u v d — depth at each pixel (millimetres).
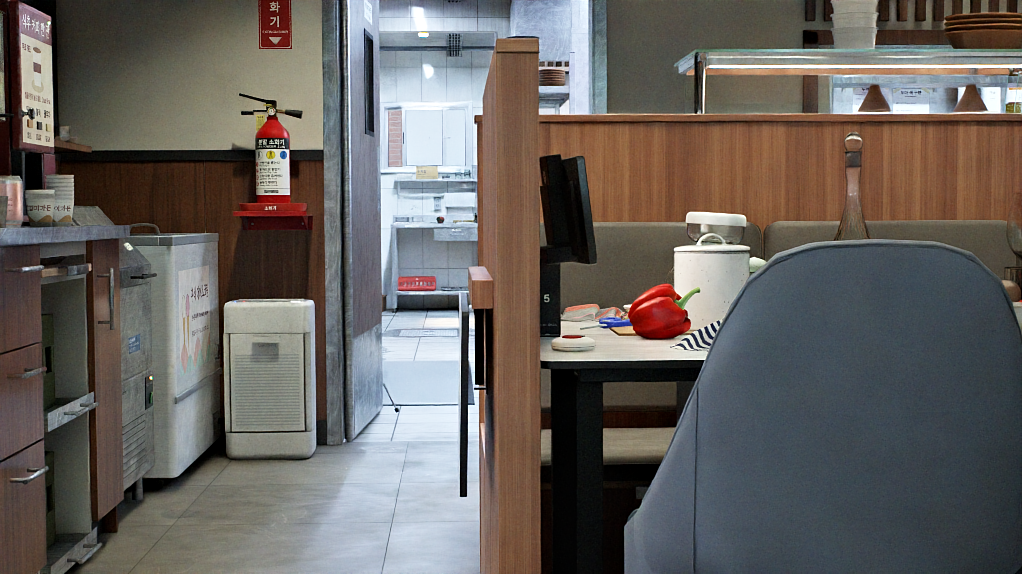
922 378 1621
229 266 5890
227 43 5844
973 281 1605
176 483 5099
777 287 1592
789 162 3350
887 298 1600
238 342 5545
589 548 2135
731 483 1638
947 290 1602
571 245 2296
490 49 14202
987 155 3369
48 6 5698
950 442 1638
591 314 2632
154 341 4889
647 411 3307
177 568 3863
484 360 2792
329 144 5870
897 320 1606
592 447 2128
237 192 5876
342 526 4376
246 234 5886
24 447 3328
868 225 3353
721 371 1613
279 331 5550
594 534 2135
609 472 2870
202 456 5672
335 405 5925
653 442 3075
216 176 5869
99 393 4032
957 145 3365
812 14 5908
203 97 5851
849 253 1594
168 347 4894
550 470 2865
